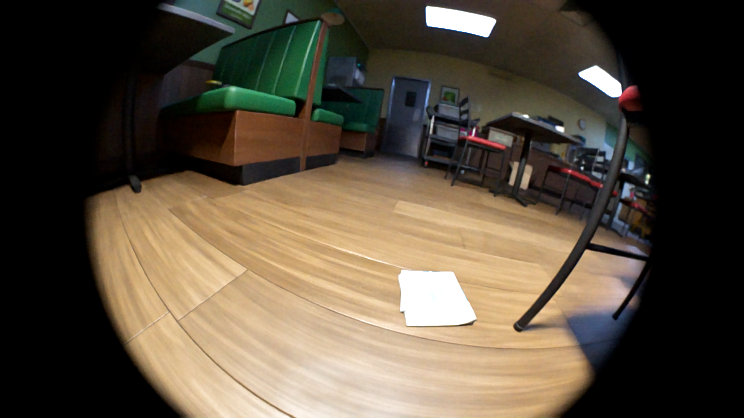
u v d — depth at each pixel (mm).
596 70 1459
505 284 395
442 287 367
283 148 998
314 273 368
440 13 2204
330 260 420
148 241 273
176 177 720
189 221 415
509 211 1134
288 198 739
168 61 556
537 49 2096
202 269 281
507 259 518
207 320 192
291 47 930
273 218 556
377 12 2574
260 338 202
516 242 653
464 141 1566
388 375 188
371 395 158
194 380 102
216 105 599
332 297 316
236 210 551
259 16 1289
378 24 3011
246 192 717
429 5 2089
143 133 740
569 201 3269
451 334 260
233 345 175
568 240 746
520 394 131
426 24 2658
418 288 358
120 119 513
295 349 203
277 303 273
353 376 182
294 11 1676
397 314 299
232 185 766
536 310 231
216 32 456
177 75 845
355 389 164
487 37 2489
